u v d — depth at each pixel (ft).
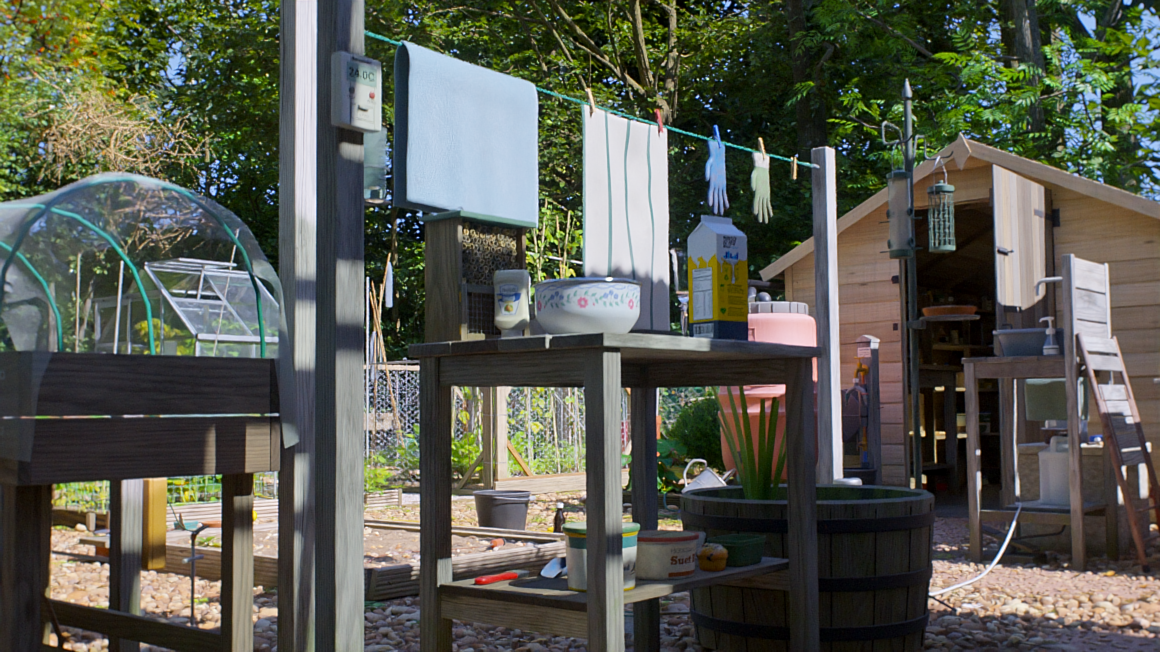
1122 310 20.301
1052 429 16.702
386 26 44.203
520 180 9.645
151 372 6.802
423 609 7.811
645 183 11.074
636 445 9.611
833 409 13.402
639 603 9.526
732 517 9.615
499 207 9.402
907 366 24.339
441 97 8.993
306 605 7.812
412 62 8.763
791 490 8.674
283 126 8.036
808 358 8.728
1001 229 18.986
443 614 7.748
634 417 9.636
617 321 7.212
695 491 10.868
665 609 12.047
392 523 18.119
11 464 6.241
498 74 9.558
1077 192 20.860
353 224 6.685
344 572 6.516
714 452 26.207
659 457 25.871
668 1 58.072
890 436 22.945
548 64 54.607
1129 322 20.220
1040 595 12.491
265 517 22.789
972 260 28.906
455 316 7.772
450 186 9.010
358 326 6.676
